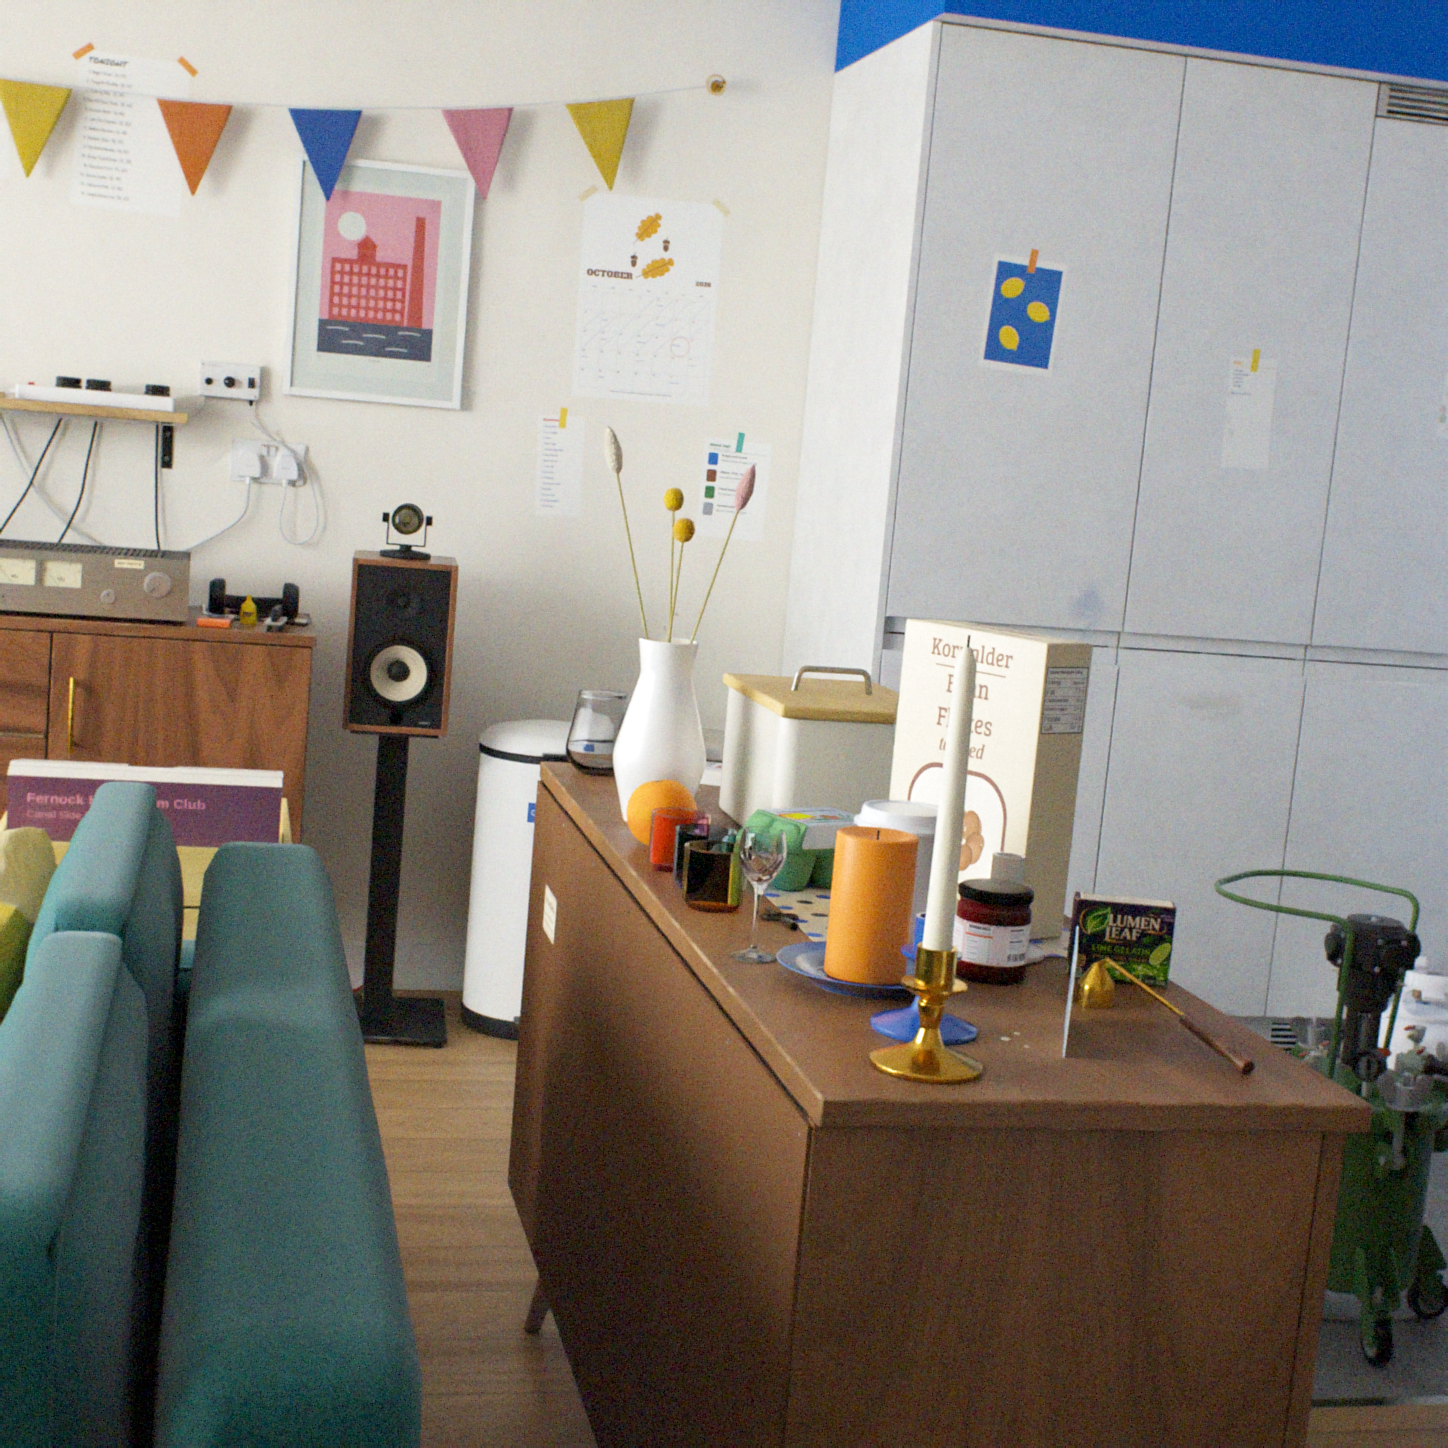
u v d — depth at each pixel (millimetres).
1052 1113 1479
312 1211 1262
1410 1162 2964
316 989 1746
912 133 3889
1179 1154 1517
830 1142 1455
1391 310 4090
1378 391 4110
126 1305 1182
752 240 4455
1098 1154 1503
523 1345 2819
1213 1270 1538
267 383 4279
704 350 4467
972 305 3903
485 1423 2590
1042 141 3886
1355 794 4230
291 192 4234
